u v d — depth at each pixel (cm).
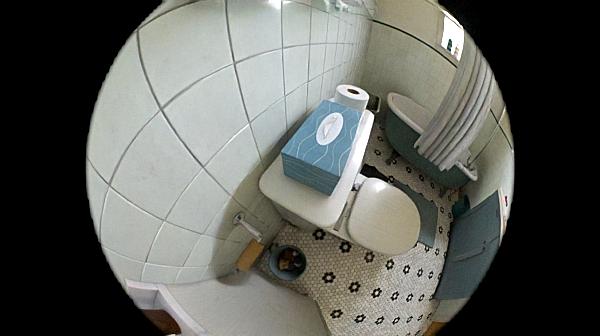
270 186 30.1
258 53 15.1
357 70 88.9
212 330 6.7
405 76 95.4
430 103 94.8
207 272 25.0
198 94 11.3
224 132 18.1
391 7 36.5
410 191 106.4
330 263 78.3
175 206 13.5
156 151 8.9
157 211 10.3
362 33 54.0
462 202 70.4
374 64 107.9
